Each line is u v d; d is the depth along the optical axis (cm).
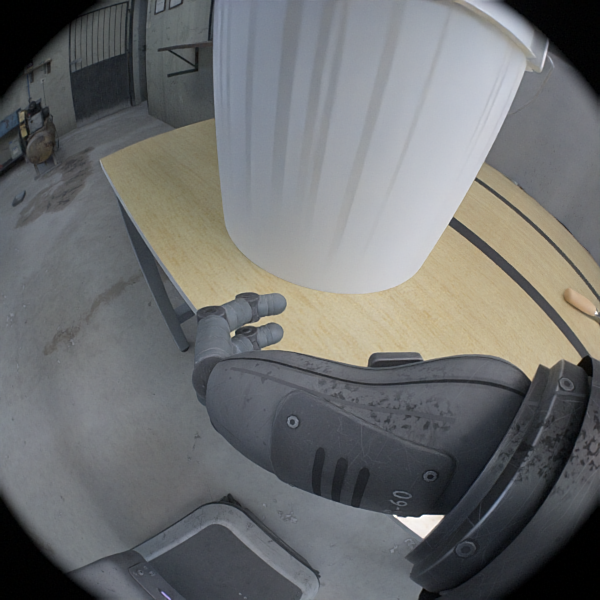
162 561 41.3
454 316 27.9
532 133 49.2
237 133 18.2
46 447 66.8
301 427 5.6
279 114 15.0
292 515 74.1
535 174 55.5
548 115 41.1
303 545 67.4
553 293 33.9
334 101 13.1
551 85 33.4
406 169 16.2
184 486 74.8
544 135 46.2
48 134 154.1
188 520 54.0
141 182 36.3
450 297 29.5
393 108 12.7
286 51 11.3
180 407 91.5
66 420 76.9
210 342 9.6
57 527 46.8
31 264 117.3
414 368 5.6
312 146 16.0
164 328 109.1
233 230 28.3
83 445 73.5
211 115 180.4
